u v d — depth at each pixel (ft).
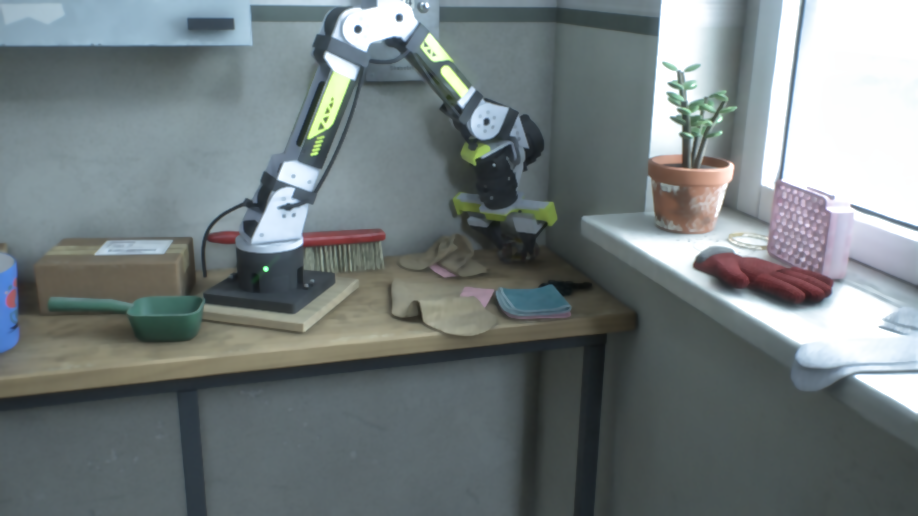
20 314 4.135
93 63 4.352
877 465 2.857
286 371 3.951
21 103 4.311
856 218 3.453
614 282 4.529
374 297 4.429
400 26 4.140
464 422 5.564
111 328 3.993
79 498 4.972
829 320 2.867
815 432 3.132
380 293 4.485
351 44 4.065
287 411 5.189
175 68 4.468
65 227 4.534
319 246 4.786
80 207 4.527
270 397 5.132
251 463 5.218
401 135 4.909
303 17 4.575
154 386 3.794
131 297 4.141
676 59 3.995
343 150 4.838
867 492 2.910
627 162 4.302
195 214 4.706
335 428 5.312
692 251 3.562
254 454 5.207
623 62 4.267
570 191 4.962
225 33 3.709
